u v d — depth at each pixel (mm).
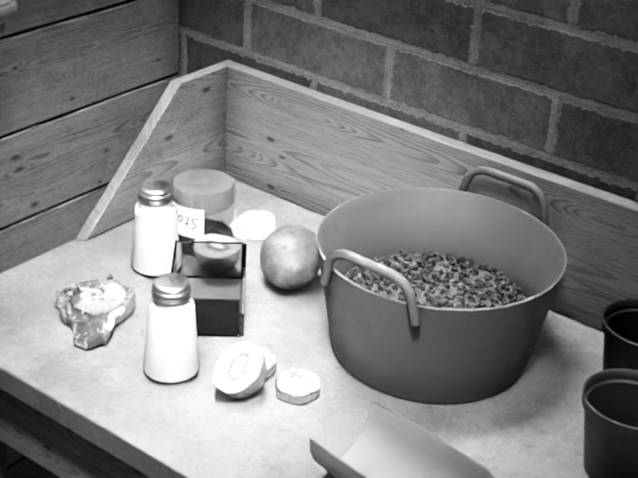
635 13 1295
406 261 1410
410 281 1368
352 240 1391
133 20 1630
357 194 1574
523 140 1431
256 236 1567
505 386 1297
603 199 1356
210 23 1673
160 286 1243
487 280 1384
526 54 1389
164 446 1198
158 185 1435
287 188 1647
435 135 1478
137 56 1658
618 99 1340
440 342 1221
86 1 1554
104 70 1618
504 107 1431
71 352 1325
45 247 1642
